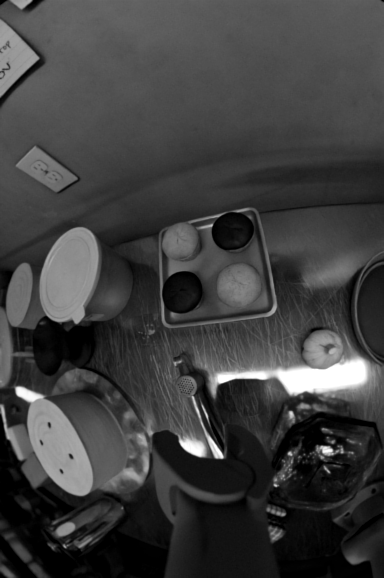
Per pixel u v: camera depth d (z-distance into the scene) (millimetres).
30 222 438
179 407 332
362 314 259
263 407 289
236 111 227
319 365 244
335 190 384
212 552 53
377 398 227
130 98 195
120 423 349
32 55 73
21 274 407
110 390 368
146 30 95
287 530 211
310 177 357
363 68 94
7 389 539
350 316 269
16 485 849
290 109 210
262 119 237
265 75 160
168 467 125
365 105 156
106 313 369
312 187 387
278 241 326
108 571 778
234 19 81
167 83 179
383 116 159
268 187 403
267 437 276
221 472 118
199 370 333
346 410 243
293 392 279
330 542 162
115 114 217
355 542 91
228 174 369
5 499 661
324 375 268
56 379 442
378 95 126
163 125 251
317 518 200
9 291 421
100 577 559
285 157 313
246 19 79
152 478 320
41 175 293
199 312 349
